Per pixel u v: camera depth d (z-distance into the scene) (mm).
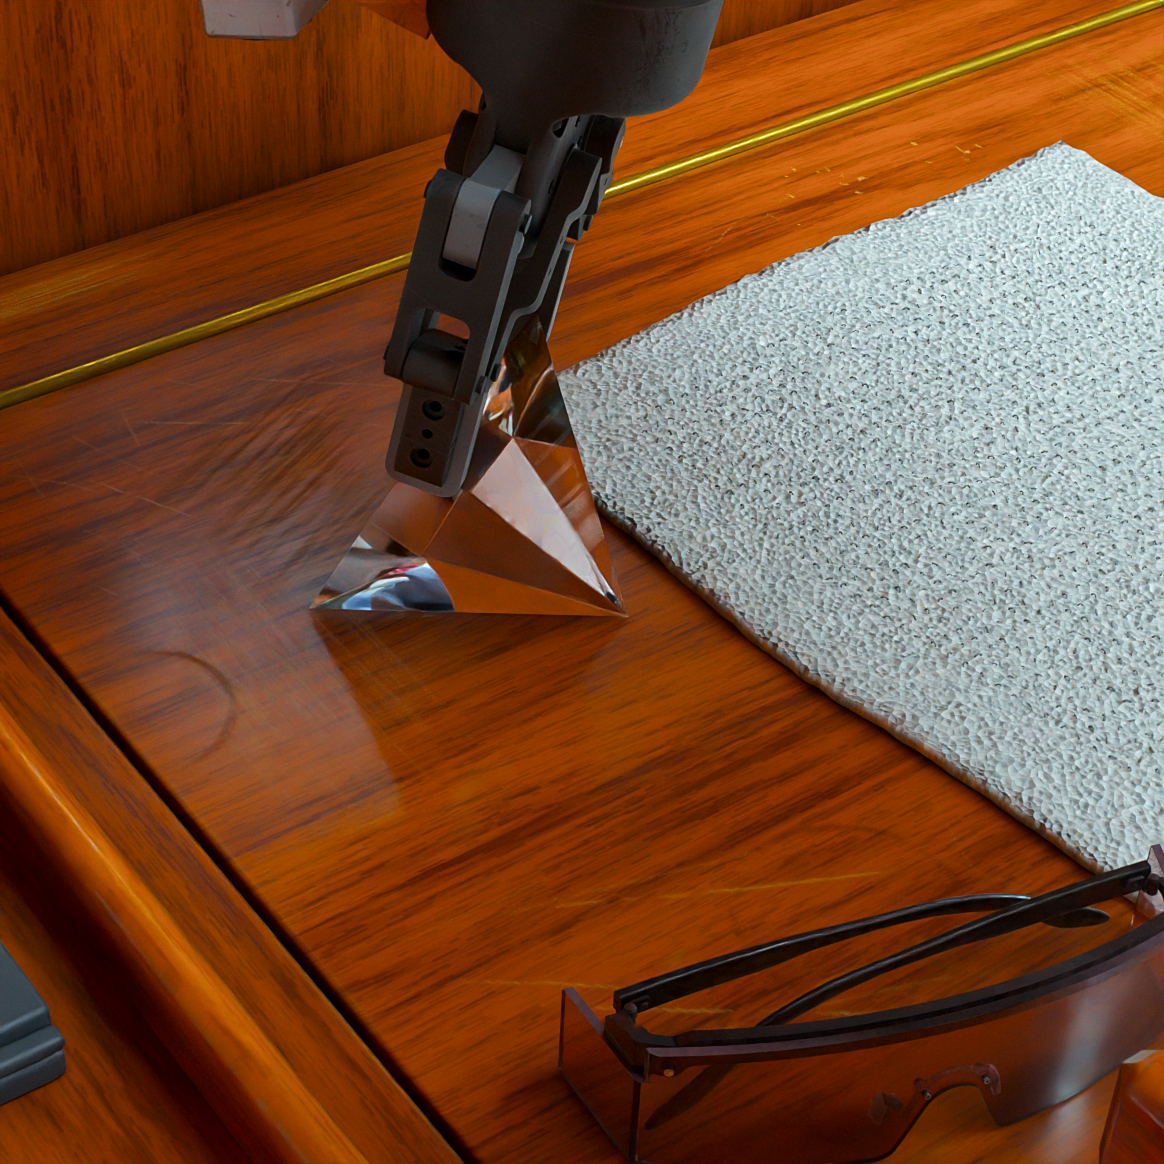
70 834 659
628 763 727
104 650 755
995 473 832
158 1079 634
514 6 639
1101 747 734
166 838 697
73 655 753
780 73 1041
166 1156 616
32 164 895
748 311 897
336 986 660
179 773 717
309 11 659
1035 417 858
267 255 923
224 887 684
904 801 719
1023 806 712
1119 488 826
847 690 747
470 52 652
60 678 748
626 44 642
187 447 833
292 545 796
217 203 953
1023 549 803
